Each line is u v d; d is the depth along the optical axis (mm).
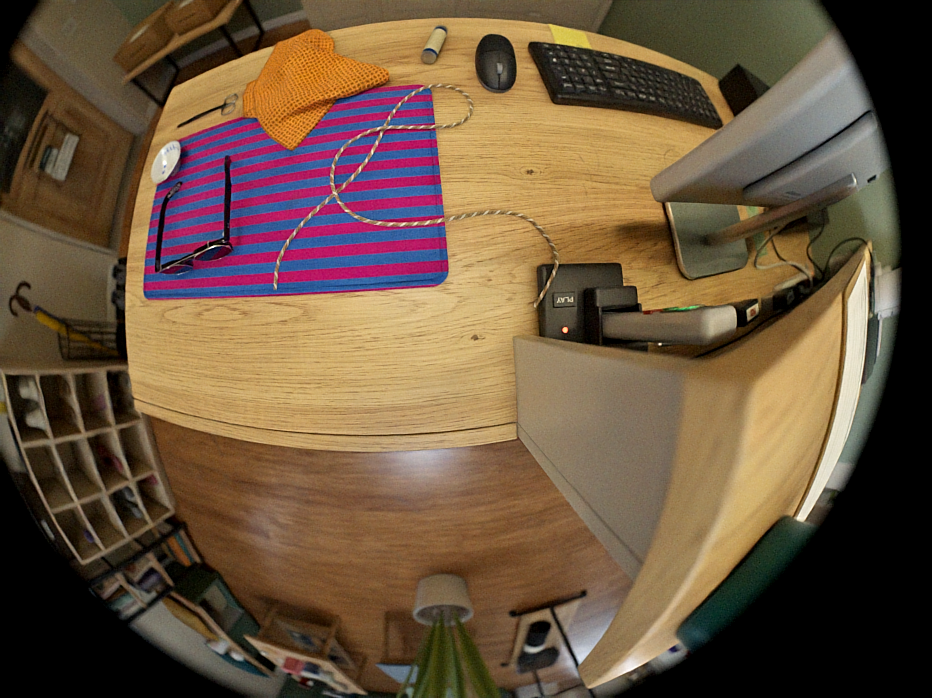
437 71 369
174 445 935
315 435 287
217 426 285
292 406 293
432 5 1143
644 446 86
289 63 334
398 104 348
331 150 342
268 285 313
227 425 286
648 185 338
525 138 348
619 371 113
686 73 392
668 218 325
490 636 688
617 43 395
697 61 644
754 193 144
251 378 298
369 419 292
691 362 77
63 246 660
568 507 901
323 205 326
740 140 101
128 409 865
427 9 1168
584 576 789
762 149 94
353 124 348
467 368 301
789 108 52
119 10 543
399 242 321
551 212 330
